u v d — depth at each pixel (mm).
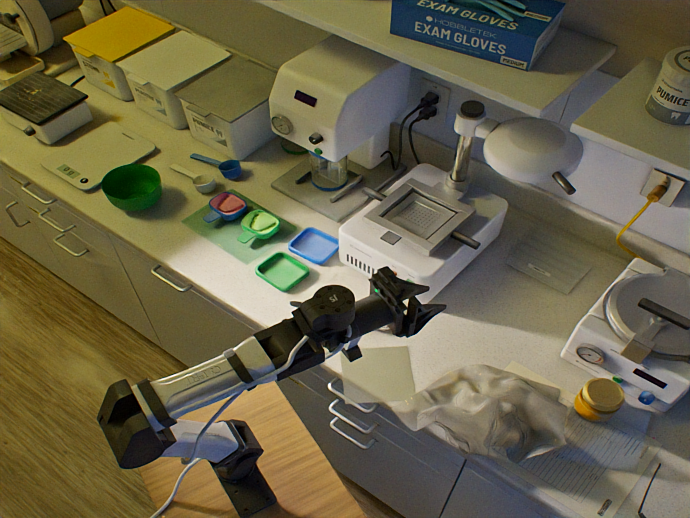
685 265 1449
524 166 1259
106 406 992
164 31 1844
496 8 1137
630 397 1338
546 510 1306
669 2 1106
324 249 1565
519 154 1264
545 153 1258
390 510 2063
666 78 1029
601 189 1454
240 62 1758
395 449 1586
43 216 2017
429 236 1411
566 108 1362
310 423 1859
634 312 1268
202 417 1397
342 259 1519
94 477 2124
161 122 1845
